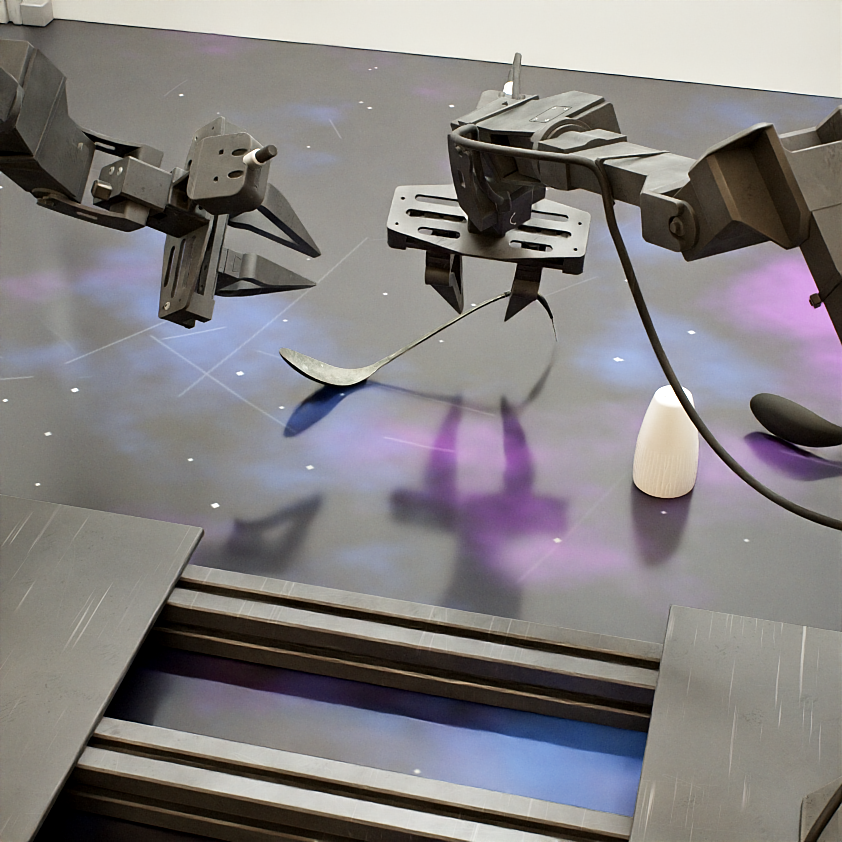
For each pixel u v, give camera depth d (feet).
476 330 4.406
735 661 3.127
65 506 3.513
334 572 3.570
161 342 4.345
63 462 3.898
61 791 2.978
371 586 3.532
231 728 3.180
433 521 3.720
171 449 3.944
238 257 3.745
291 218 3.868
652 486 3.785
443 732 3.175
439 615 3.261
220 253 3.722
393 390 4.162
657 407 3.702
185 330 4.396
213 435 3.994
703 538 3.675
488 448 3.956
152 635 3.353
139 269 4.669
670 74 5.806
